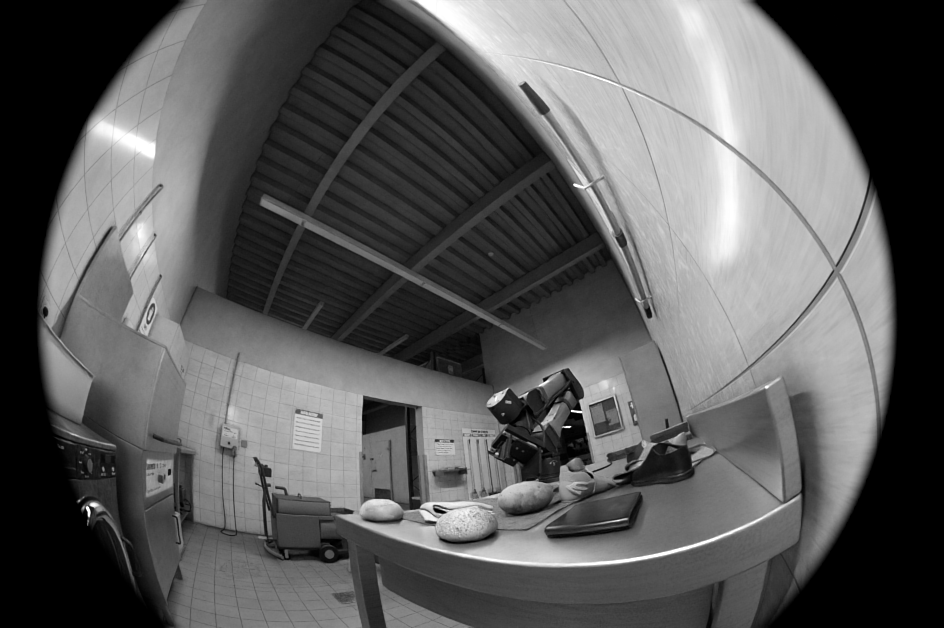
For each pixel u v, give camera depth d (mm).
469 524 227
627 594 83
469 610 204
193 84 414
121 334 400
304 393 3161
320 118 2423
